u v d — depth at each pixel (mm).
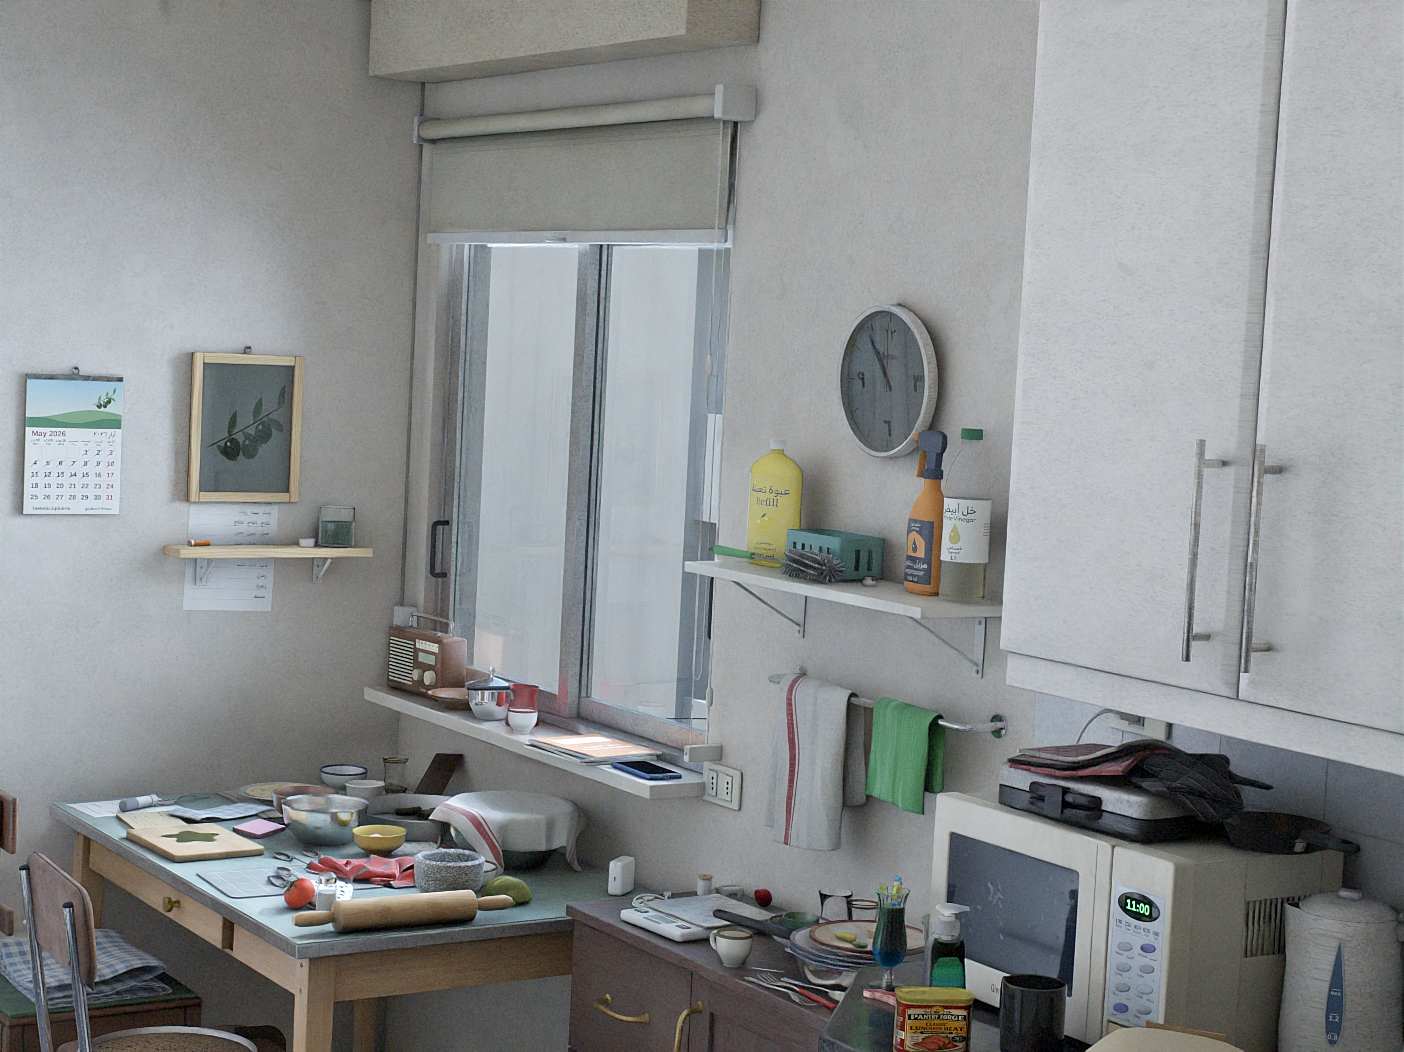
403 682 5591
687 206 4699
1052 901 3345
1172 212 3126
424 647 5505
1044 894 3359
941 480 4084
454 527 5623
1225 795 3280
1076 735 3796
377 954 4365
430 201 5641
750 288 4554
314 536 5617
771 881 4499
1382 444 2840
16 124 5161
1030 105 3897
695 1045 4060
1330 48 2907
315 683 5654
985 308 3989
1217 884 3177
